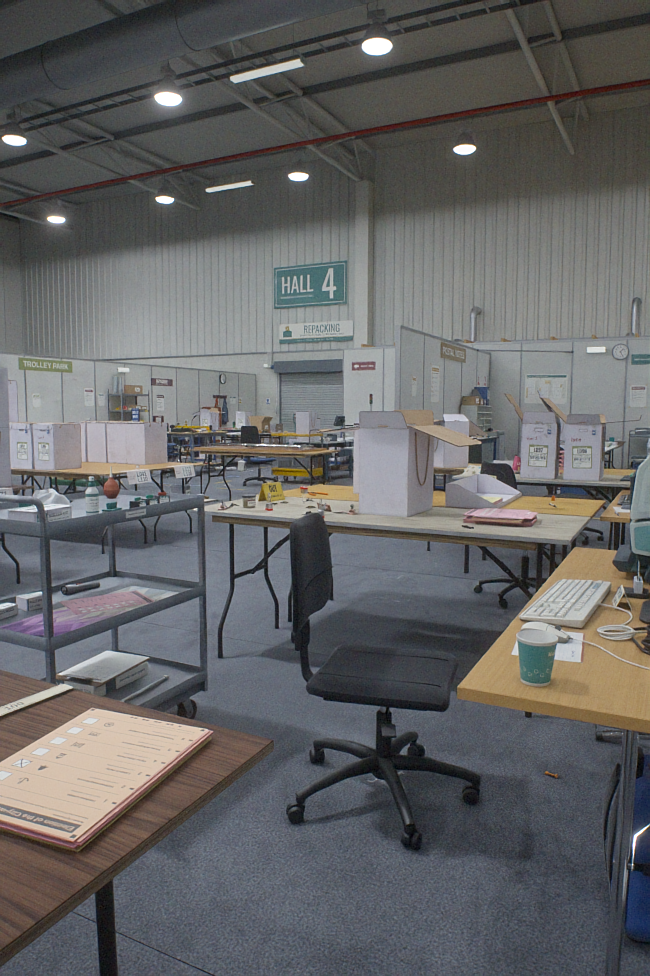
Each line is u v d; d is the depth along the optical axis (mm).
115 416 17535
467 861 1948
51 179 23156
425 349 11055
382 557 6113
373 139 19811
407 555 6202
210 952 1605
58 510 2188
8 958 626
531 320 19065
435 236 20040
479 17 13478
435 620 4258
